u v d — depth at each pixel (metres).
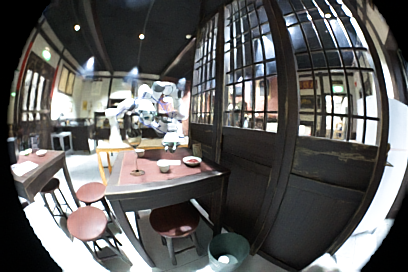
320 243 0.208
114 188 0.314
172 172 0.551
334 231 0.180
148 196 0.369
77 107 2.615
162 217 0.505
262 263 0.414
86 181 1.007
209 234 0.774
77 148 1.745
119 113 0.960
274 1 0.366
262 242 0.485
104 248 0.301
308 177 0.373
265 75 0.551
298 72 0.404
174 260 0.413
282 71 0.453
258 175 0.598
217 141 0.862
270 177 0.515
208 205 1.011
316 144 0.349
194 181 0.489
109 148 0.865
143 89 0.761
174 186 0.434
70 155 1.495
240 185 0.703
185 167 0.630
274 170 0.501
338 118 4.403
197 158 0.722
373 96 0.234
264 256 0.433
